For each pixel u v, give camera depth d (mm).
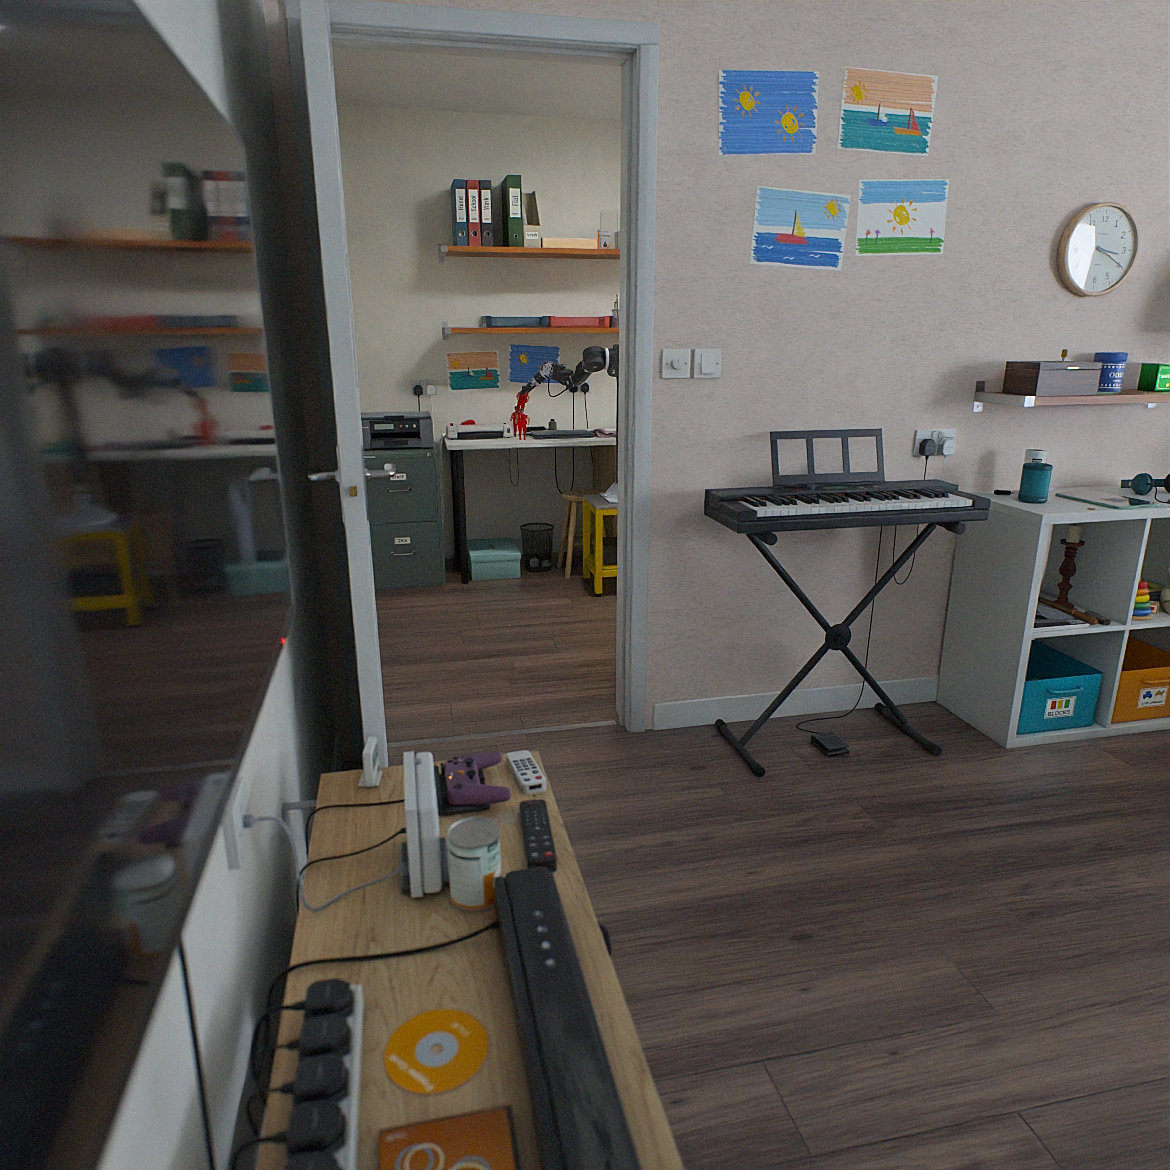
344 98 4107
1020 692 2639
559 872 1269
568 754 2664
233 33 1558
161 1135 762
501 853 1316
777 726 2851
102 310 438
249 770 1260
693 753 2668
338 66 3618
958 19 2393
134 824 435
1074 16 2462
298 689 1843
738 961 1783
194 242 658
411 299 4562
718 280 2455
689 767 2582
